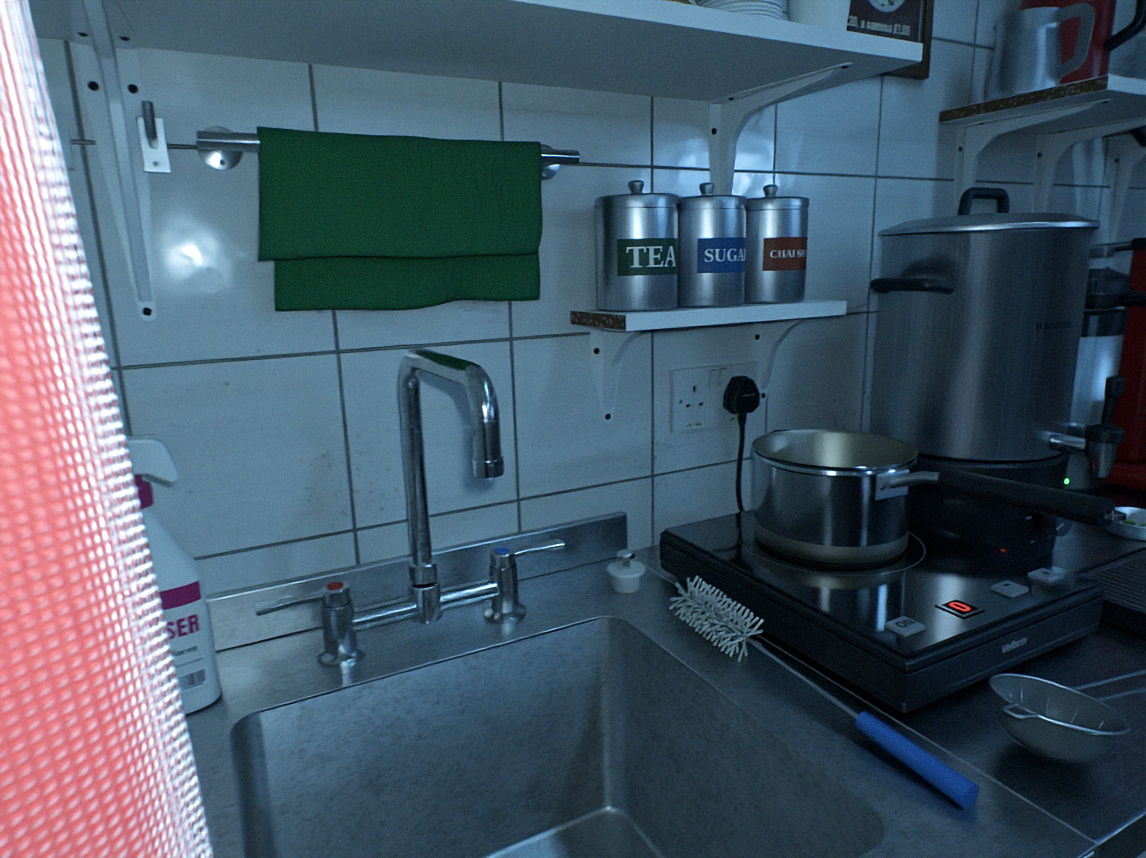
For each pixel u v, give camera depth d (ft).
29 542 0.245
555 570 3.095
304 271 2.390
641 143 2.973
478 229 2.522
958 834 1.638
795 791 1.961
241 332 2.415
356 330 2.585
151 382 2.321
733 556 2.694
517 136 2.728
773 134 3.270
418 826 2.504
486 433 1.787
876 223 3.663
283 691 2.270
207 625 2.179
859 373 3.801
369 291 2.487
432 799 2.510
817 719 2.061
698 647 2.464
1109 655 2.347
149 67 2.171
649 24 2.067
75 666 0.259
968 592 2.356
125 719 0.274
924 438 3.041
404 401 2.391
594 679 2.741
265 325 2.445
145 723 0.281
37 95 0.241
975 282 2.817
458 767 2.535
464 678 2.482
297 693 2.257
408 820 2.481
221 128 2.279
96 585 0.263
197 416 2.400
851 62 2.526
